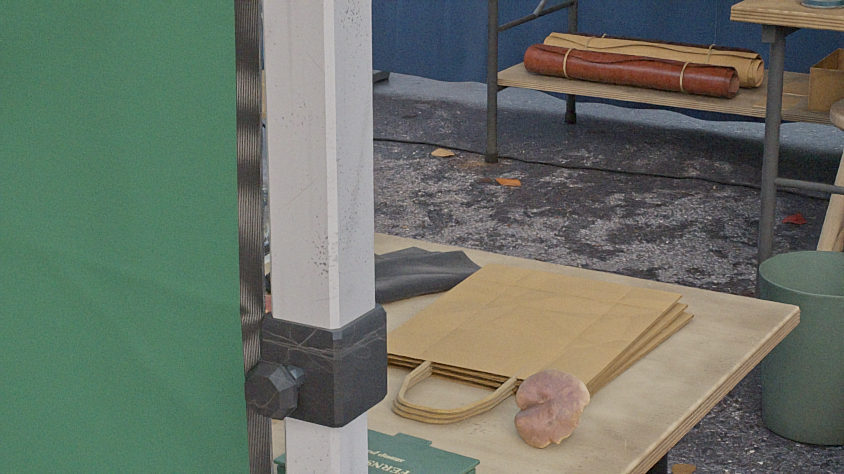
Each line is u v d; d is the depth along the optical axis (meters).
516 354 1.355
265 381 0.756
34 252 0.903
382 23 5.585
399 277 1.532
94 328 0.891
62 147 0.878
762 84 4.647
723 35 5.032
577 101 5.317
